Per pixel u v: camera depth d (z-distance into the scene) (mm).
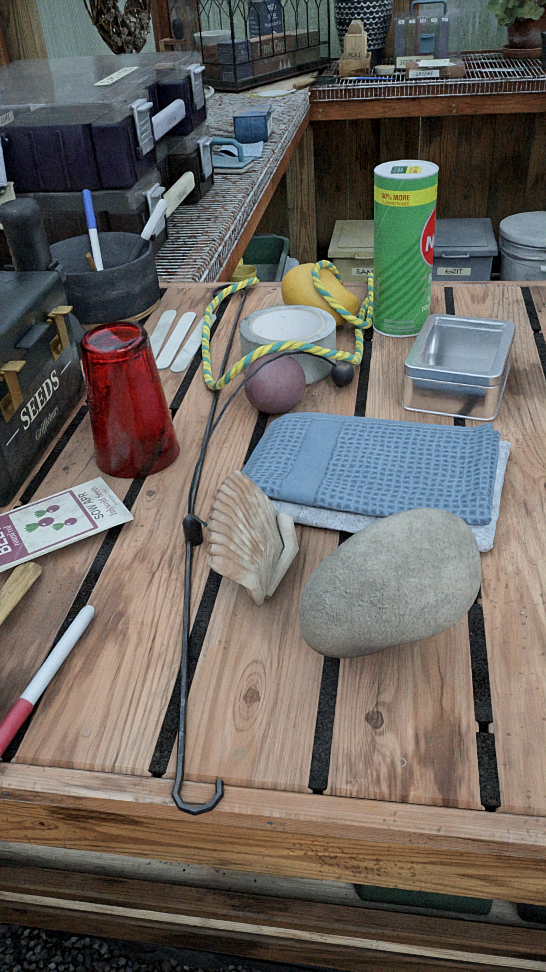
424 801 421
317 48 2418
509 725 454
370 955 601
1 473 646
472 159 2815
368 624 440
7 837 519
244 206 1357
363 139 2830
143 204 1089
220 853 488
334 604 433
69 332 768
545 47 2182
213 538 494
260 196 1504
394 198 782
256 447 685
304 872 486
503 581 551
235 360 855
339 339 880
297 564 580
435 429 672
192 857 497
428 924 576
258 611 543
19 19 1576
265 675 497
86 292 910
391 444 658
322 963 623
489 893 468
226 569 490
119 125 995
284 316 844
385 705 471
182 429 745
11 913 658
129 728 470
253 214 1494
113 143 1009
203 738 461
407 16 2271
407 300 845
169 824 475
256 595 520
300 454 656
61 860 656
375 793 425
